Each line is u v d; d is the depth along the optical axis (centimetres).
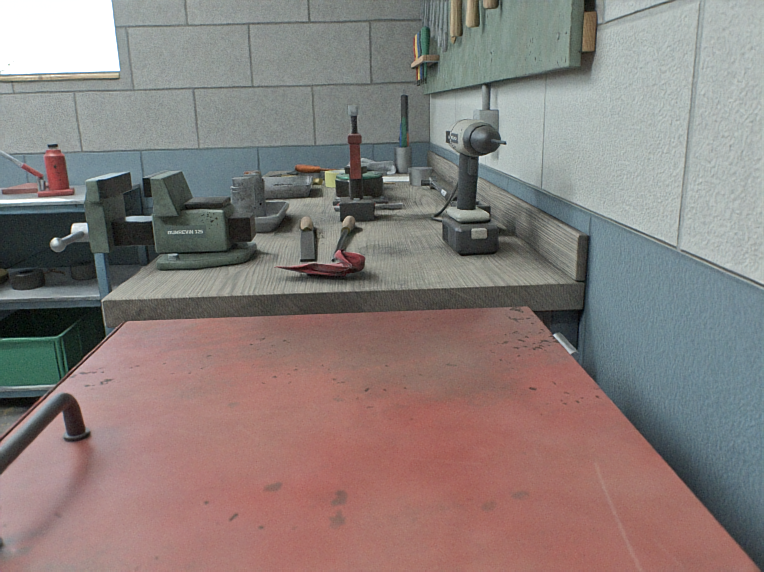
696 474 63.9
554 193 106.9
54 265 284.2
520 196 129.0
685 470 66.1
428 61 212.1
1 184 273.8
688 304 64.4
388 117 274.3
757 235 52.9
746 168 54.0
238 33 262.4
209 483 45.0
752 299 53.8
